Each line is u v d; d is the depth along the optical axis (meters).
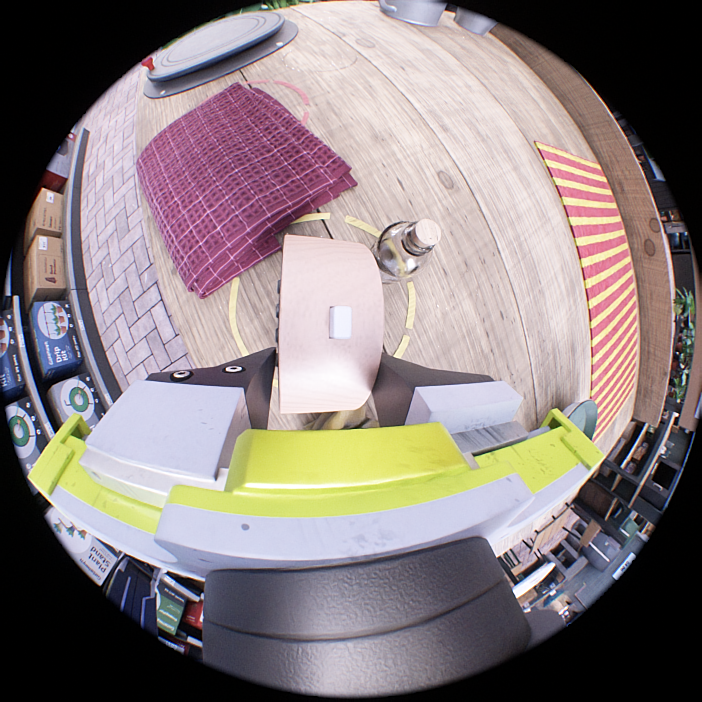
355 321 0.090
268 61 0.144
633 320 0.283
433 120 0.188
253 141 0.159
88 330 0.761
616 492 1.024
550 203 0.220
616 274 0.253
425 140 0.193
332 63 0.158
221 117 0.144
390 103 0.180
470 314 0.228
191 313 0.197
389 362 0.095
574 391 0.273
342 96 0.173
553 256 0.232
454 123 0.191
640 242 0.217
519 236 0.222
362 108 0.179
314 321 0.085
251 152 0.160
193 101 0.144
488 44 0.146
